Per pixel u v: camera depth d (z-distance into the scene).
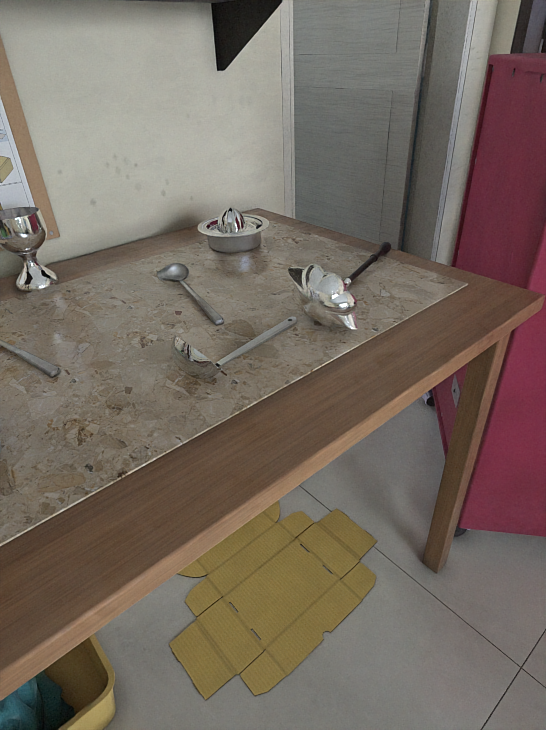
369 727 0.916
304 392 0.578
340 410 0.548
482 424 0.924
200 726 0.926
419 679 0.982
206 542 0.422
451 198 1.908
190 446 0.505
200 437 0.517
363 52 1.820
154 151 1.027
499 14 1.611
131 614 1.114
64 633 0.349
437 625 1.072
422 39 1.654
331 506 1.357
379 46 1.765
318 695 0.964
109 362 0.643
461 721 0.920
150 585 0.393
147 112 0.984
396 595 1.133
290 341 0.674
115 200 1.013
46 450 0.504
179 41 0.969
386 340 0.673
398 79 1.765
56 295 0.827
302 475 0.486
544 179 0.810
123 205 1.029
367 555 1.224
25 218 0.781
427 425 1.630
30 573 0.387
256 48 1.088
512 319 0.717
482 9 1.563
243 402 0.561
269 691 0.972
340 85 1.952
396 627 1.071
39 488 0.460
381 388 0.580
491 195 1.122
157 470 0.478
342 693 0.965
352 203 2.149
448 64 1.635
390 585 1.154
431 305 0.758
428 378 0.599
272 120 1.195
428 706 0.942
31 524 0.425
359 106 1.926
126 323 0.734
